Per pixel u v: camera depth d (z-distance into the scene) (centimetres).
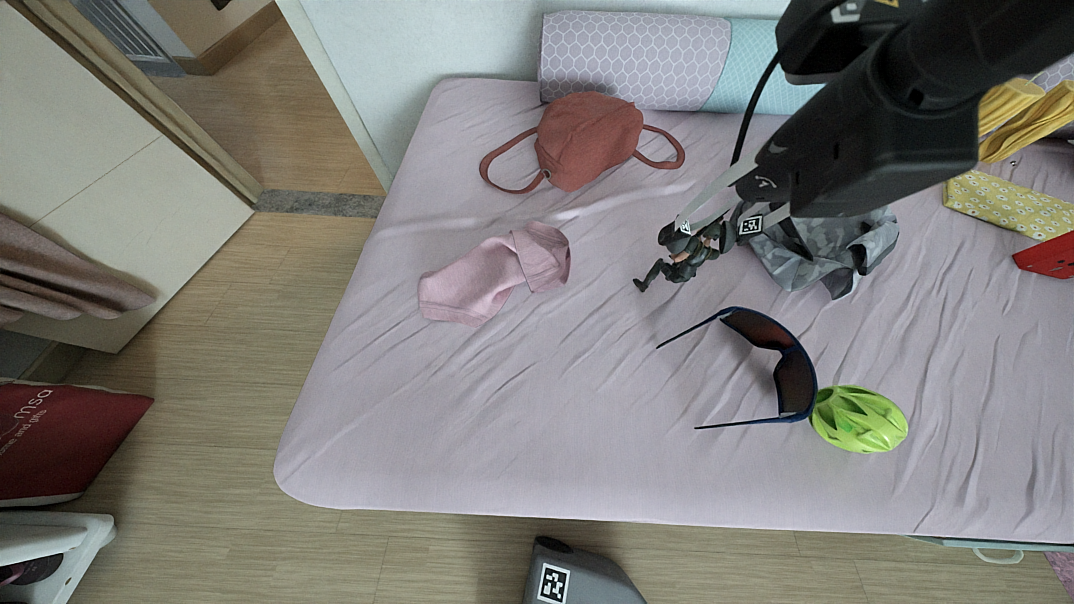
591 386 34.4
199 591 65.3
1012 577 71.5
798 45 15.0
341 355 35.2
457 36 65.3
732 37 52.4
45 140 70.4
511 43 66.0
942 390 35.8
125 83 82.5
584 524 73.6
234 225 112.7
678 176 53.6
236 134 143.6
